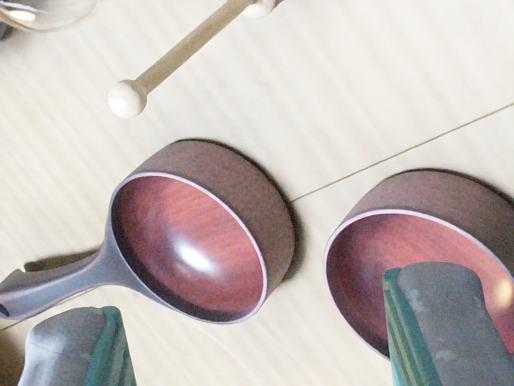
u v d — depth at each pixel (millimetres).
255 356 529
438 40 365
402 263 427
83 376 128
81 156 509
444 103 379
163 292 488
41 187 542
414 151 399
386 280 140
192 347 554
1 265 608
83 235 547
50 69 483
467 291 133
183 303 487
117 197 464
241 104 432
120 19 441
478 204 377
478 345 122
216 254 487
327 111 410
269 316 504
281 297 491
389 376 483
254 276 474
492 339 124
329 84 401
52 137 512
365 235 422
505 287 403
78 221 542
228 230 475
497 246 367
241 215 425
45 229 562
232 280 485
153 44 439
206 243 487
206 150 445
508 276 366
